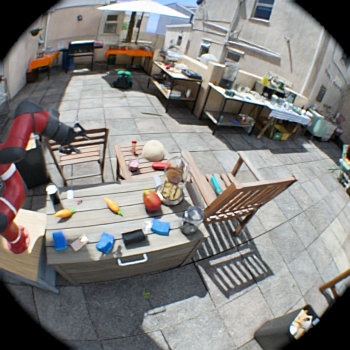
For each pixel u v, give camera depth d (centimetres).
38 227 90.5
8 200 59.8
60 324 75.7
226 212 128.2
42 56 324.4
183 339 92.7
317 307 111.8
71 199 102.0
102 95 343.7
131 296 112.9
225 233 174.4
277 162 301.9
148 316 103.5
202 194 117.4
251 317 110.8
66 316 83.1
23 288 82.5
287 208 220.0
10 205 60.0
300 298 124.0
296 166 313.4
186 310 112.5
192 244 109.0
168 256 110.6
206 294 125.4
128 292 114.7
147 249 92.7
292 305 118.1
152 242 96.5
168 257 112.6
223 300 122.6
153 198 105.4
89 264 83.1
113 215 102.7
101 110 295.5
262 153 309.7
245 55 618.2
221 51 727.3
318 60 343.9
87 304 97.6
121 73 362.0
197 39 896.1
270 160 299.7
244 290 131.2
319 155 405.7
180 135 285.5
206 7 744.1
